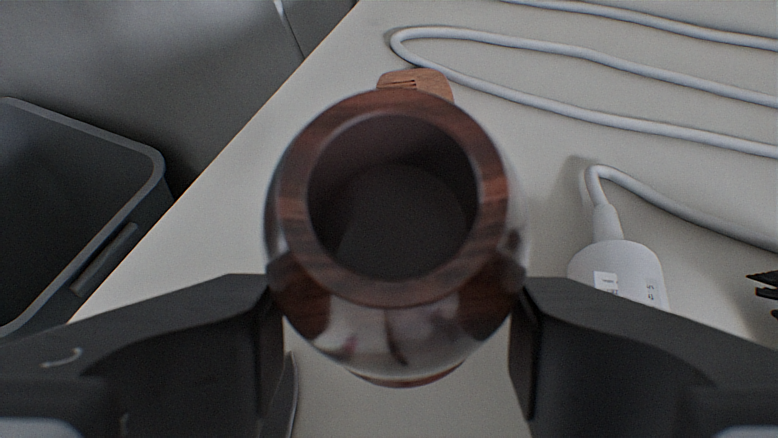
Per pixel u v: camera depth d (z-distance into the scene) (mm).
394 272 94
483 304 81
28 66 858
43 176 996
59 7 715
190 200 325
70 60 791
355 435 243
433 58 375
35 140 936
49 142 917
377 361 87
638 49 362
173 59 682
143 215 777
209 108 719
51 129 883
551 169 314
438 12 403
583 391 89
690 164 307
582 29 378
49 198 1025
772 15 341
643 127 319
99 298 294
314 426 246
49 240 1053
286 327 275
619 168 310
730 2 347
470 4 405
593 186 291
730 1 347
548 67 360
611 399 86
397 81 360
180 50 664
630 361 83
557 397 93
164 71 708
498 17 393
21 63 861
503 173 78
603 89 345
